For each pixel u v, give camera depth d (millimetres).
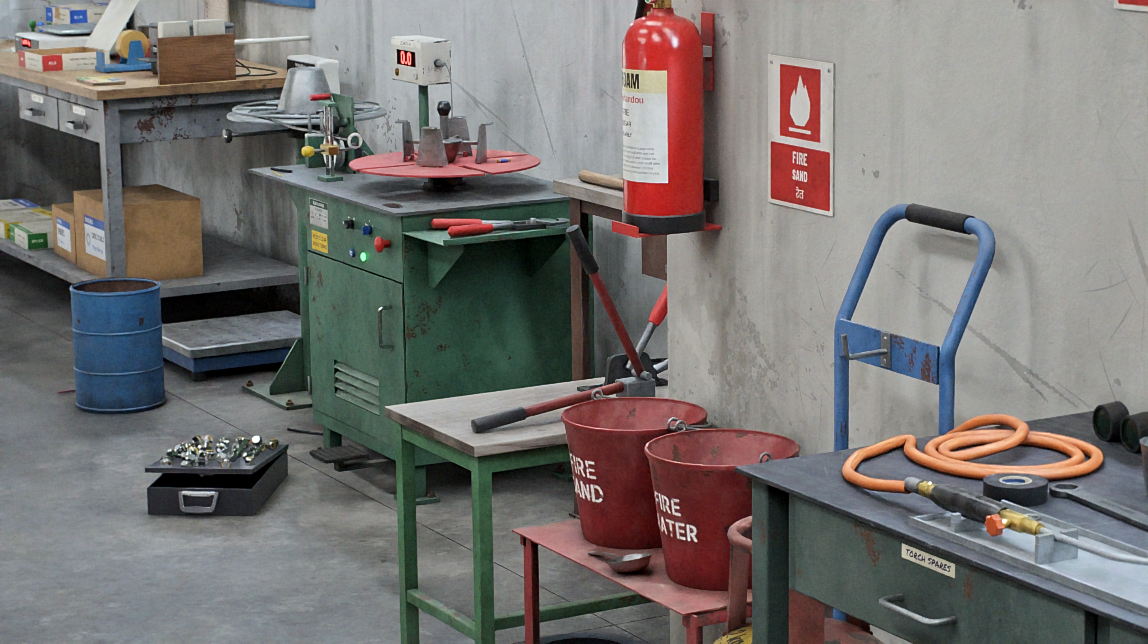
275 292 9293
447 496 6850
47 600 6012
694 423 4813
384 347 6729
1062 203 4025
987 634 3246
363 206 6767
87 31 9356
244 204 9458
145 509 6766
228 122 8747
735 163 4816
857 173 4485
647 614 5849
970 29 4176
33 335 8968
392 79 8277
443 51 7326
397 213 6602
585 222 6526
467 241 6461
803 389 4700
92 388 7806
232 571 6216
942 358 4065
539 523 6586
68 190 10732
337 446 7242
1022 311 4137
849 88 4480
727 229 4864
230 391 8087
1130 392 3935
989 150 4166
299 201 7348
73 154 10717
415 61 7334
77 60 9044
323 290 7093
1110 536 3328
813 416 4681
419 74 7322
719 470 4505
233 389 8114
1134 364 3920
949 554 3277
